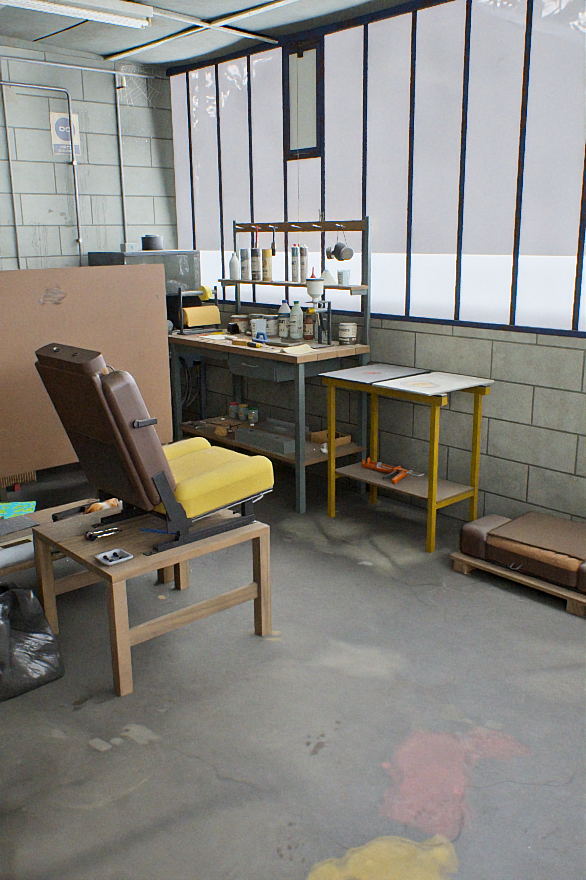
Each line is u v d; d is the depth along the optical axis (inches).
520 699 107.12
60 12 156.54
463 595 137.77
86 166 214.19
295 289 202.39
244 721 103.07
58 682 112.59
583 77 138.18
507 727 101.14
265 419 218.02
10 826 85.29
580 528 144.10
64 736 100.46
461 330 164.49
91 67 210.20
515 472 160.77
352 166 180.98
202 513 113.63
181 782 91.78
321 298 195.51
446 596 137.48
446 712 104.44
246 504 121.21
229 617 130.96
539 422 154.65
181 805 88.09
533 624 127.37
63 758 96.25
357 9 164.51
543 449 155.04
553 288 149.37
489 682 111.23
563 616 129.87
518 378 156.41
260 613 124.01
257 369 181.06
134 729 101.70
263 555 121.79
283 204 200.16
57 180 209.63
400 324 176.38
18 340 116.88
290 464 213.42
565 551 134.11
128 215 224.93
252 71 200.04
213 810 87.27
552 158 145.00
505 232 154.83
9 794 90.17
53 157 207.83
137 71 218.93
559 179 144.71
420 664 116.06
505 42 147.85
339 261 189.22
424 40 160.86
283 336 199.26
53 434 123.22
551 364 150.53
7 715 105.01
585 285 144.58
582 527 144.73
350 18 171.87
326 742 98.63
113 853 81.39
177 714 104.75
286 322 198.27
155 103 224.22
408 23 162.99
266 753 96.69
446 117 160.19
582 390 146.76
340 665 116.07
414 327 173.58
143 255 206.85
